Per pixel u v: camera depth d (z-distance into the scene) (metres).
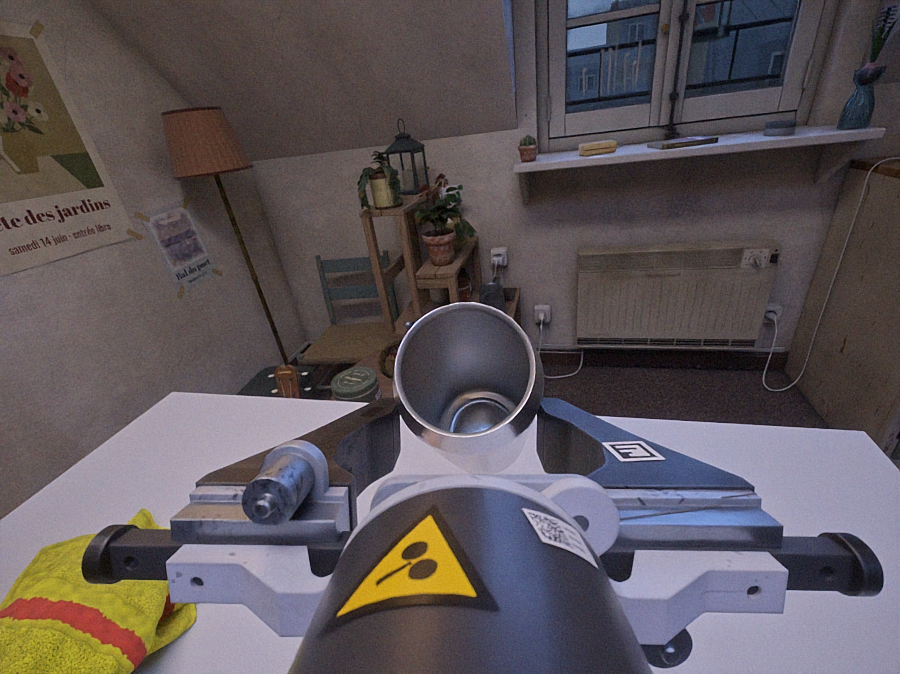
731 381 1.725
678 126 1.471
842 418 1.377
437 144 1.633
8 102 1.061
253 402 0.766
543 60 1.468
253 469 0.115
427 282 1.427
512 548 0.059
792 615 0.364
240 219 1.826
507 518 0.066
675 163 1.476
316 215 1.913
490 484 0.076
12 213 1.071
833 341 1.427
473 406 0.319
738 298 1.531
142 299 1.405
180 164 1.388
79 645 0.326
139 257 1.394
